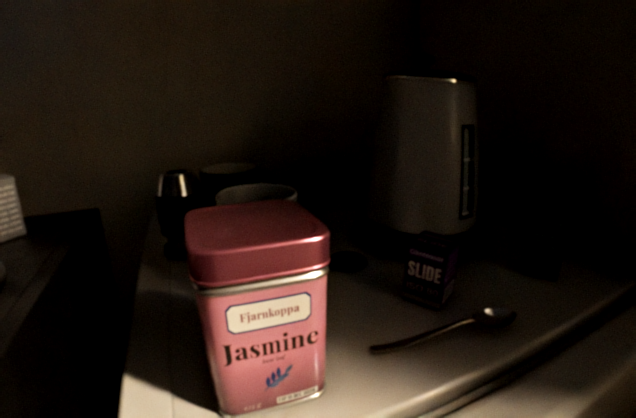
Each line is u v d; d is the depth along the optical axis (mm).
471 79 371
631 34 325
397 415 203
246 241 171
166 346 255
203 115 611
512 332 267
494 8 519
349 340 270
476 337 265
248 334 177
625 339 244
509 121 539
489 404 201
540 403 196
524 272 363
